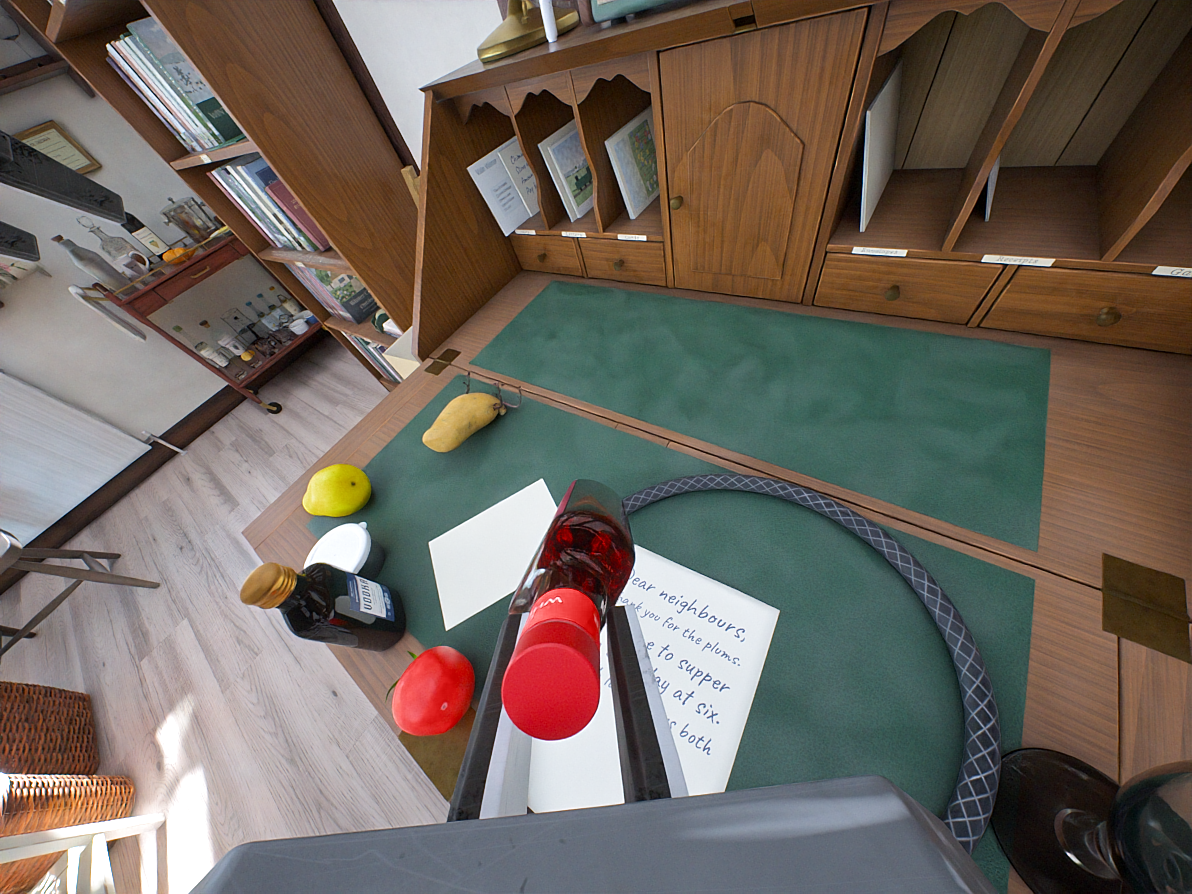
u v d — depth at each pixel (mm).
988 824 210
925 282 402
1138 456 298
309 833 926
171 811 1033
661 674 292
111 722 1243
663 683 288
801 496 333
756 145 389
